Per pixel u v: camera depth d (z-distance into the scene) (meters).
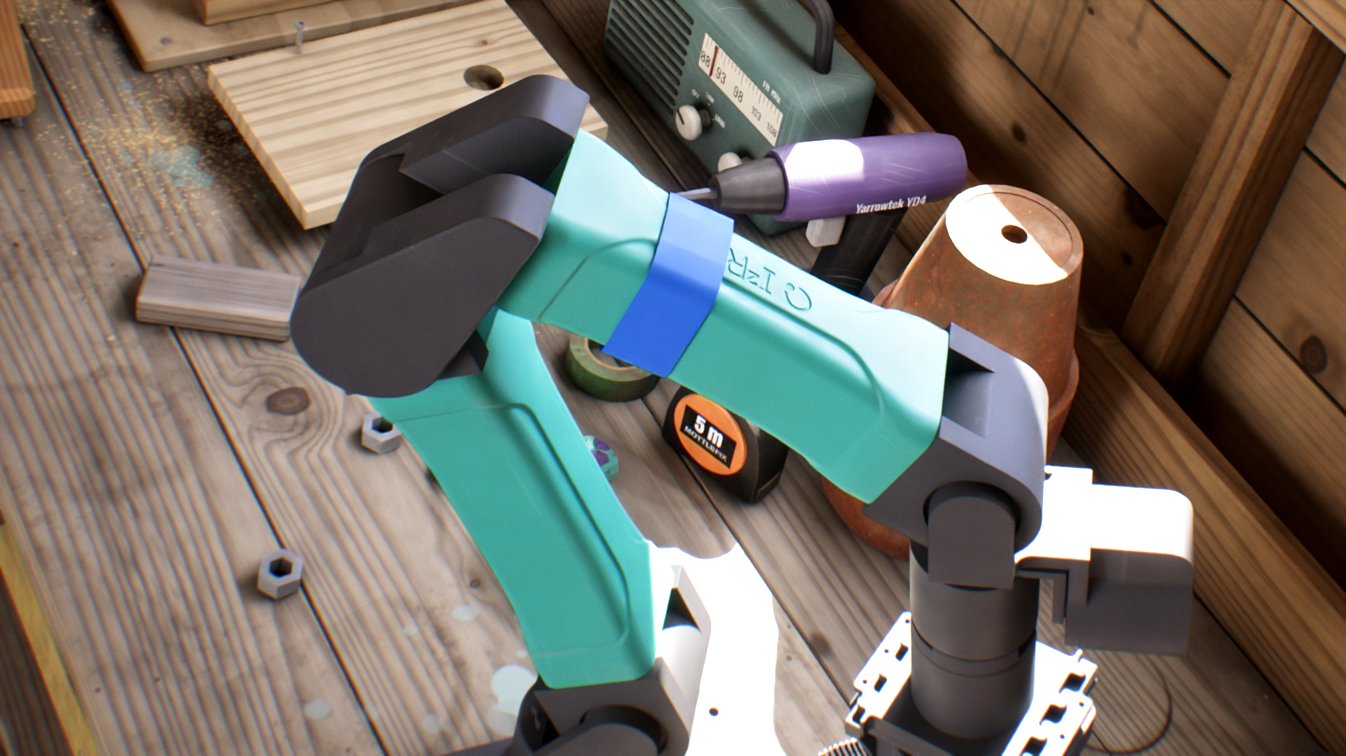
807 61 1.377
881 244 1.282
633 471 1.242
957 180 1.268
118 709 1.054
